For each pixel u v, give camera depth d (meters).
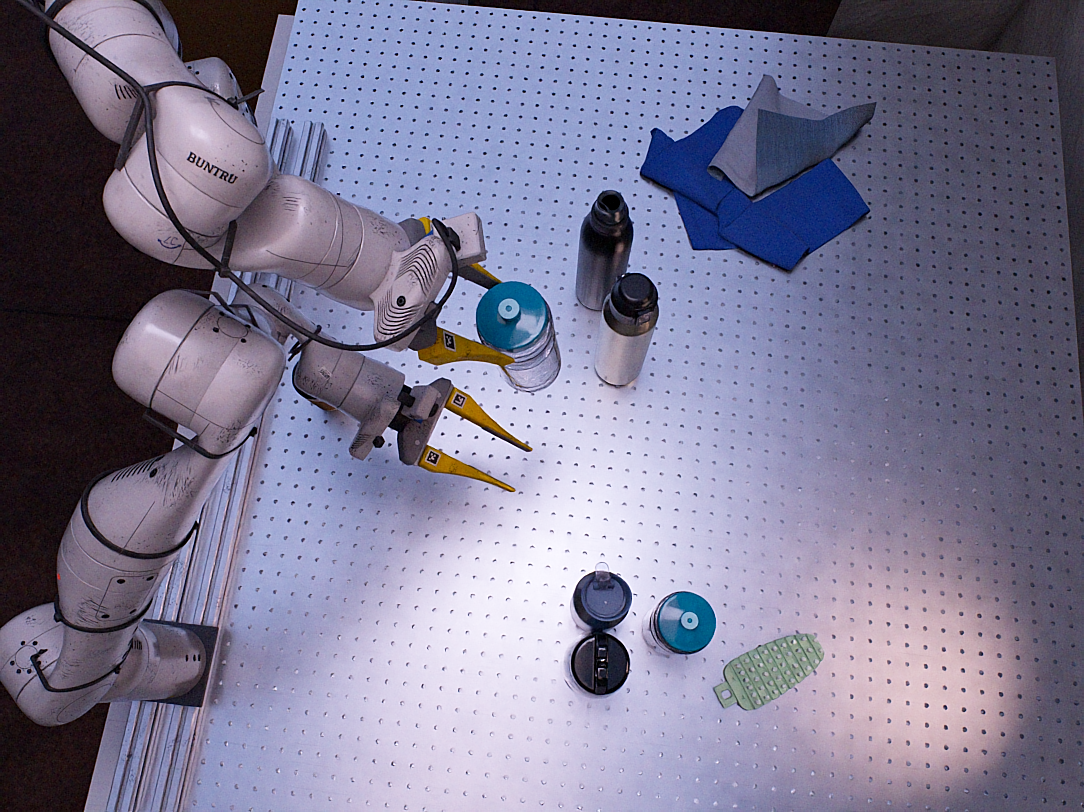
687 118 1.411
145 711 1.114
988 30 2.010
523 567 1.196
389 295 0.630
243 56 1.882
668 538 1.207
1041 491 1.224
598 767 1.120
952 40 2.050
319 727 1.136
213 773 1.120
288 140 1.388
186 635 1.096
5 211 2.245
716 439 1.249
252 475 1.229
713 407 1.263
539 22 1.467
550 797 1.109
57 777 1.842
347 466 1.240
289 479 1.234
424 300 0.622
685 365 1.283
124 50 0.520
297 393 1.272
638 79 1.432
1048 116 1.407
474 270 0.792
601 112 1.413
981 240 1.342
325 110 1.417
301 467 1.239
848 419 1.257
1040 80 1.428
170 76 0.508
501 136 1.401
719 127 1.399
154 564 0.720
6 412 2.083
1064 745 1.125
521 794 1.111
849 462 1.238
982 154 1.387
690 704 1.142
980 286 1.319
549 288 1.321
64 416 2.079
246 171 0.501
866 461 1.238
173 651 1.030
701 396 1.278
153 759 1.125
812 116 1.407
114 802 1.082
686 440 1.249
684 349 1.290
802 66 1.438
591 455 1.243
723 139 1.393
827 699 1.143
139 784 1.105
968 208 1.358
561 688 1.149
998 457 1.239
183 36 1.838
